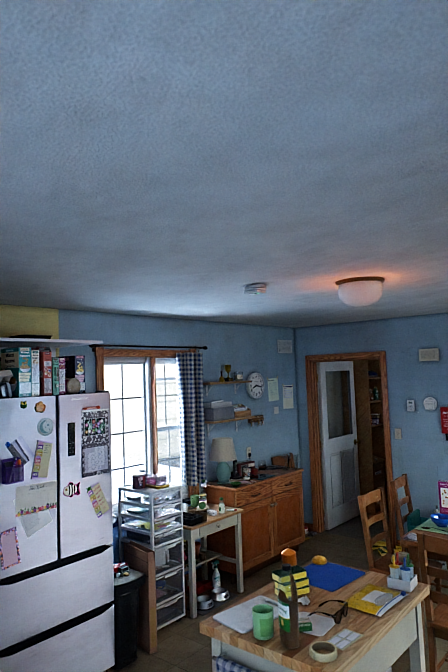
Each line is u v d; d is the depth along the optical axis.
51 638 3.069
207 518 4.417
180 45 0.875
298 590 2.371
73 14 0.795
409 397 5.555
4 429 2.934
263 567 5.165
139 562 3.783
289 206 1.734
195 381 4.987
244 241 2.169
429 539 3.001
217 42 0.871
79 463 3.281
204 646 3.733
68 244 2.120
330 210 1.795
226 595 4.478
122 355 4.427
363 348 5.902
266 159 1.348
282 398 6.204
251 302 4.037
